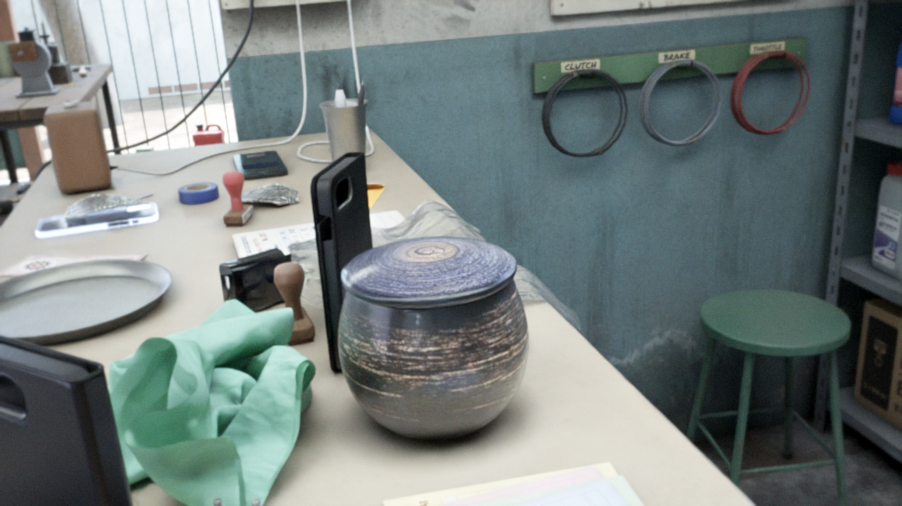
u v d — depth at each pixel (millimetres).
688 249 1977
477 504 509
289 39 1591
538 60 1736
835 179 2029
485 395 555
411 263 562
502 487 531
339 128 1287
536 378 665
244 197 1169
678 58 1801
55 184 1354
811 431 1909
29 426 372
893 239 1908
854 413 2068
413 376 540
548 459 560
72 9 6495
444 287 536
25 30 3131
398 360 540
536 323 761
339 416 627
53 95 3183
